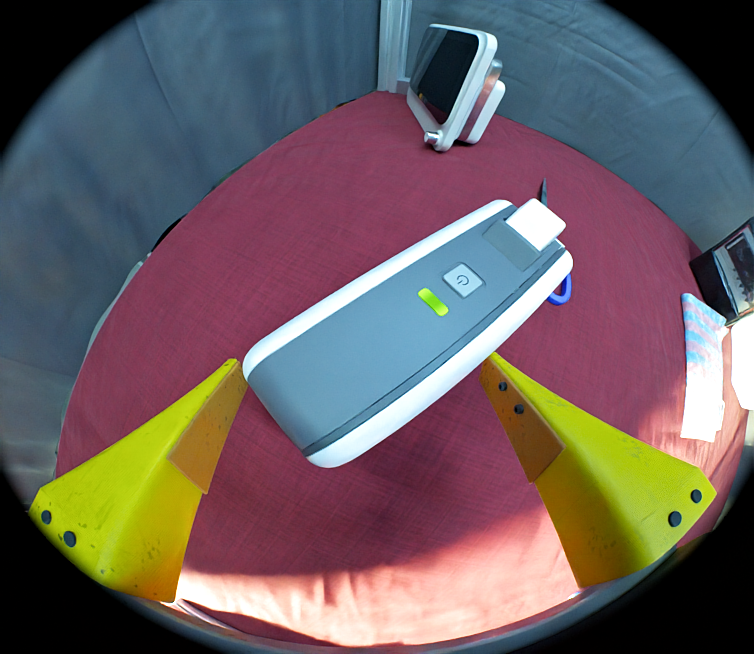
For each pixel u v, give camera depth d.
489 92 0.189
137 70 0.066
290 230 0.219
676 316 0.199
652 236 0.253
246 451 0.149
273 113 0.244
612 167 0.310
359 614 0.088
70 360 0.143
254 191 0.241
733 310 0.144
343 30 0.193
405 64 0.315
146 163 0.148
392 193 0.239
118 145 0.110
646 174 0.263
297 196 0.236
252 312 0.188
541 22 0.121
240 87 0.171
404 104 0.342
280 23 0.123
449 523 0.131
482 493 0.140
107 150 0.104
